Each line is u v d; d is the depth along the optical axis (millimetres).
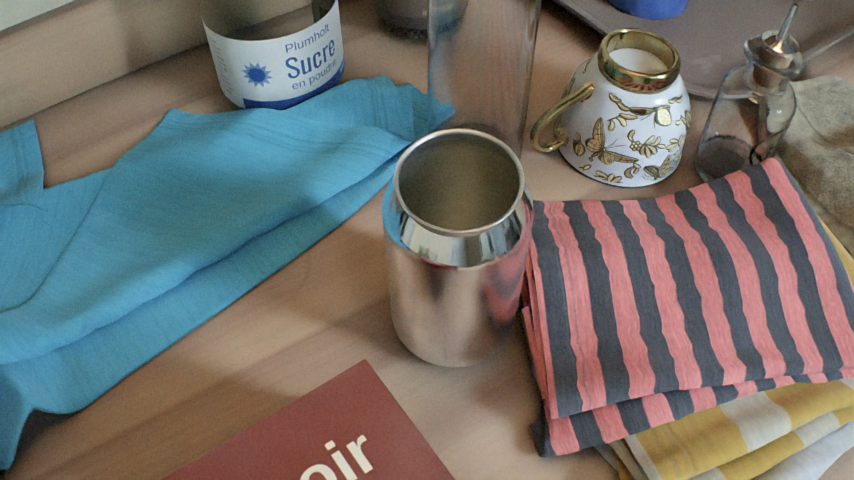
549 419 330
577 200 423
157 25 490
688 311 343
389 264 312
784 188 383
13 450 312
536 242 380
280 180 424
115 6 459
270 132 442
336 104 449
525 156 451
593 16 544
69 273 385
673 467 298
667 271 359
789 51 355
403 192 326
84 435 331
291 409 265
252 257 397
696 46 524
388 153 433
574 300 351
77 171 443
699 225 387
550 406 321
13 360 336
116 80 501
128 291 367
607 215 399
